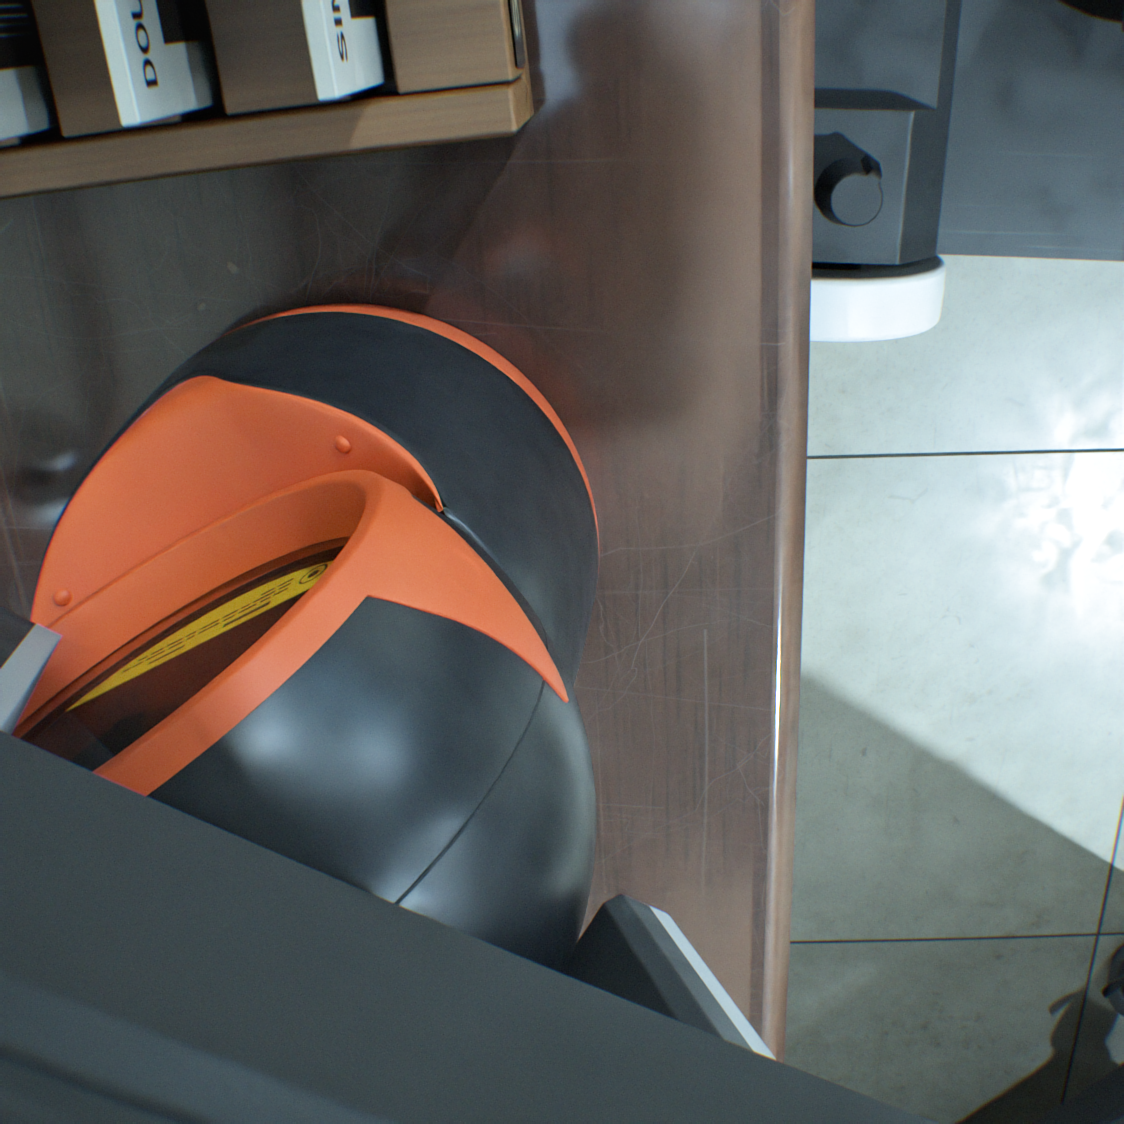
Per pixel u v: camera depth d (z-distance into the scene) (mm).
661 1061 80
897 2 799
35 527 255
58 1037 53
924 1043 1455
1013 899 1353
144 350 237
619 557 250
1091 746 1262
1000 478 1142
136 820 71
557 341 231
